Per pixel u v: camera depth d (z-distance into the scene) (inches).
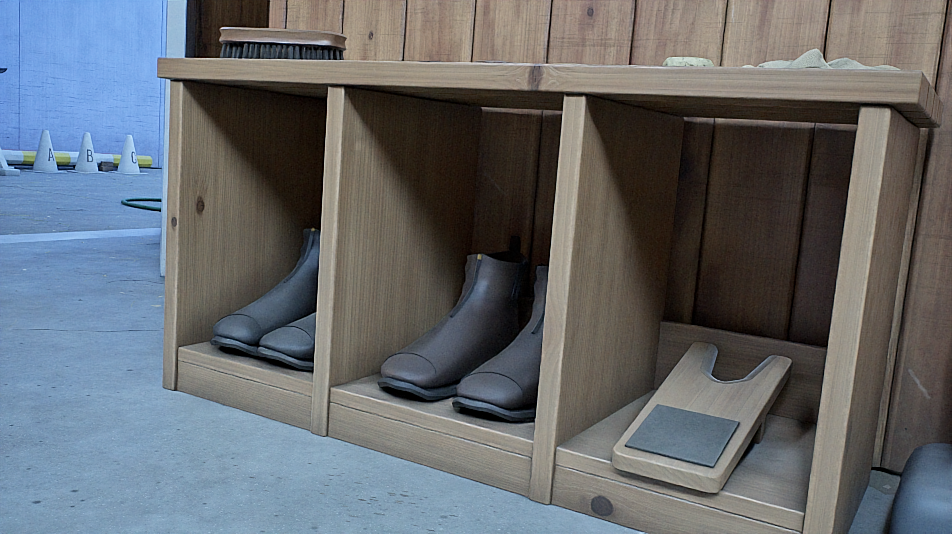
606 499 34.83
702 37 45.11
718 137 45.11
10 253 90.52
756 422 36.17
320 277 41.43
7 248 93.71
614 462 34.05
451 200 49.08
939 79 39.75
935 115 34.92
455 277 50.59
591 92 33.32
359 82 39.01
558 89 33.99
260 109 50.36
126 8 268.14
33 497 33.16
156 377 50.12
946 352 40.41
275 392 43.91
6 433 39.58
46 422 41.39
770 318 44.47
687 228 46.33
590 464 35.07
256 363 45.31
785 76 29.57
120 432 40.81
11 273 79.25
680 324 45.04
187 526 31.73
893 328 41.53
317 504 34.47
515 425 38.30
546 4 49.57
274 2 60.20
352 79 39.20
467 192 50.46
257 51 45.86
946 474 32.48
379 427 40.59
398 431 40.03
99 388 47.26
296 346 44.01
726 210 45.20
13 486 34.01
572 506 35.65
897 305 41.37
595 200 35.88
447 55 53.25
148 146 281.88
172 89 45.73
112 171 246.43
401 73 37.78
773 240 44.09
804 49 42.61
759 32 43.65
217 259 49.09
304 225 54.95
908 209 39.39
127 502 33.35
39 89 247.62
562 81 33.87
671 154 43.41
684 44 45.64
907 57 40.30
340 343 42.18
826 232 42.72
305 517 33.22
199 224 47.62
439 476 38.36
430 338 43.30
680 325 45.03
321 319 41.61
